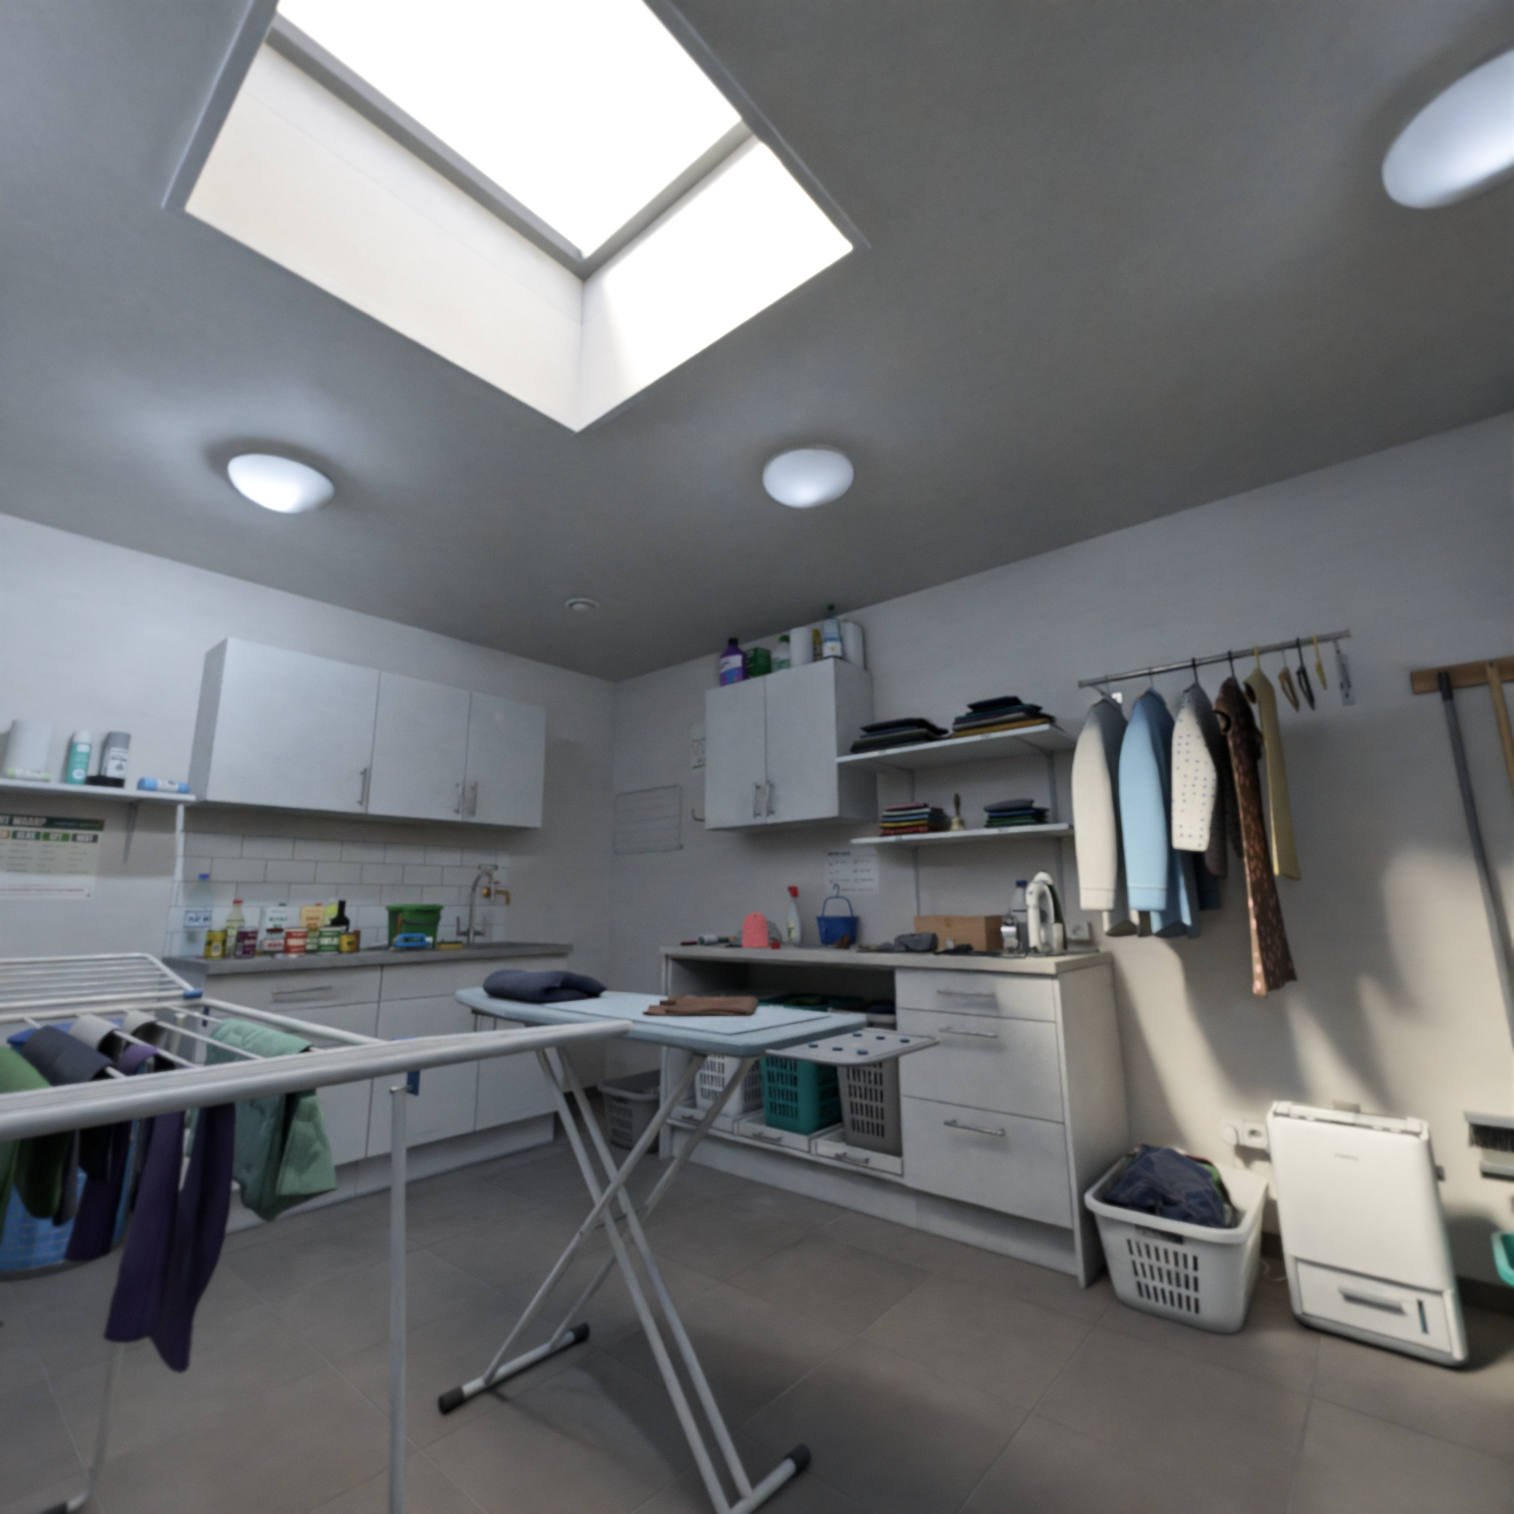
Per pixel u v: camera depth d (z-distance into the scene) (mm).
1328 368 2077
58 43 1275
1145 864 2163
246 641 3060
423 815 3520
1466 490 2305
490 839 4092
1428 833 2247
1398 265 1742
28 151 1456
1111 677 2576
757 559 3191
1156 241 1674
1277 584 2592
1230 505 2722
